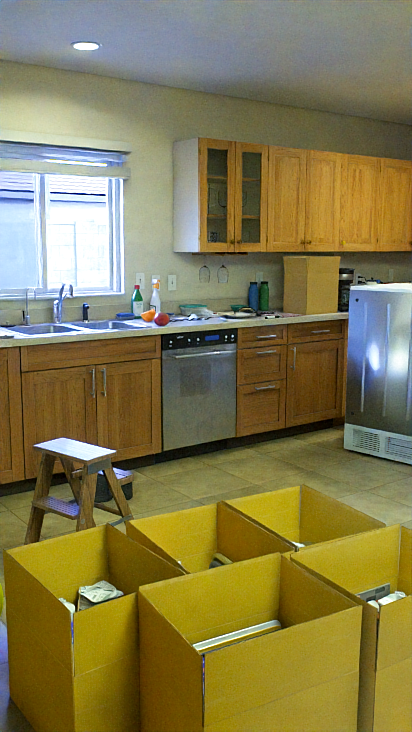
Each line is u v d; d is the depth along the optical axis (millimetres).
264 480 4338
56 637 1896
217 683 1626
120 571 2339
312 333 5212
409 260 6690
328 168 5463
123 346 4278
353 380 4838
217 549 2611
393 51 4002
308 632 1740
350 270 5465
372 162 5741
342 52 4027
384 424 4706
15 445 3945
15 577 2106
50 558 2275
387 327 4603
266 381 5017
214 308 5378
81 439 4195
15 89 4285
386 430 4701
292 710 1755
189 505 3917
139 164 4854
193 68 4405
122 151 4764
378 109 5707
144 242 4961
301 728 1779
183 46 3918
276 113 5501
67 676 1863
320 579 2002
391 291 4557
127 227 4865
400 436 4632
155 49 3980
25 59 4206
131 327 4551
